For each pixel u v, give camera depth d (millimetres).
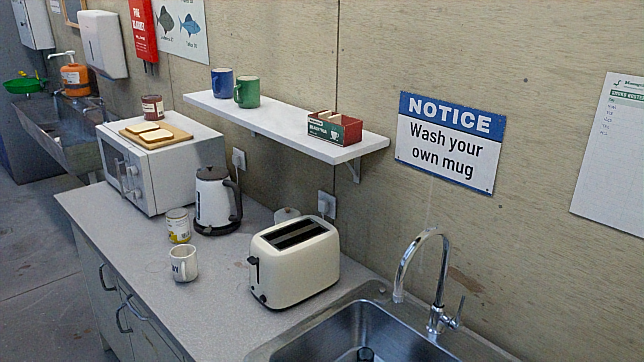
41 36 3484
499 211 1123
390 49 1227
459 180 1179
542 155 1006
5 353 2377
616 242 944
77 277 2949
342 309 1365
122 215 1841
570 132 950
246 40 1696
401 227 1382
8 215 3644
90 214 1845
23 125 3369
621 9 826
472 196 1168
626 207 909
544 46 940
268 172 1838
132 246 1644
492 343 1247
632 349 981
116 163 1781
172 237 1652
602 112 893
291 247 1309
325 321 1324
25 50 3825
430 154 1223
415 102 1212
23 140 4028
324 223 1431
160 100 2046
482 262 1202
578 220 989
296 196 1742
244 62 1745
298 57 1509
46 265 3060
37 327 2547
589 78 896
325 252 1368
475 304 1258
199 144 1844
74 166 2675
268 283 1307
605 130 898
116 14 2476
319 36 1410
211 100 1638
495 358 1196
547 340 1126
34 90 3611
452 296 1311
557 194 1006
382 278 1496
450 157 1180
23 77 3877
